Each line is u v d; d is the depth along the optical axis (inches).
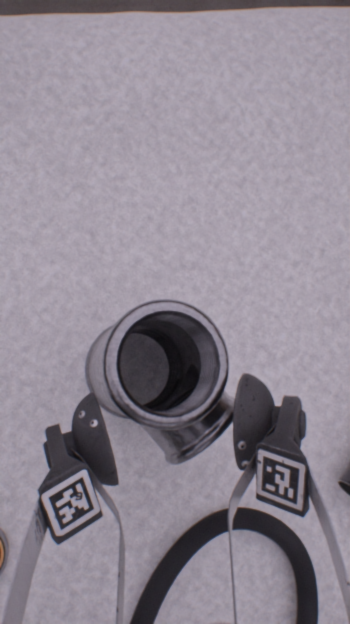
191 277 11.98
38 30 11.74
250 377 8.59
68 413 10.92
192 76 12.39
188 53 12.44
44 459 10.68
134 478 11.09
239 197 12.54
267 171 12.80
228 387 11.87
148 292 11.68
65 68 11.61
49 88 11.48
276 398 12.13
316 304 12.71
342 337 12.77
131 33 12.24
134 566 10.86
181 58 12.37
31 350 10.89
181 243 12.02
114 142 11.81
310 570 11.22
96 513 7.71
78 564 10.59
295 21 13.54
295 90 13.12
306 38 13.40
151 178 12.01
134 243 11.74
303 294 12.65
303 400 12.30
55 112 11.48
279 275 12.55
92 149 11.67
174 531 11.16
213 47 12.64
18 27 11.68
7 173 11.16
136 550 10.91
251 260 12.42
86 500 7.60
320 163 13.21
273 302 12.42
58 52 11.64
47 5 42.88
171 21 12.69
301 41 13.33
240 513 11.09
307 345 12.51
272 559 11.63
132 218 11.80
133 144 11.93
